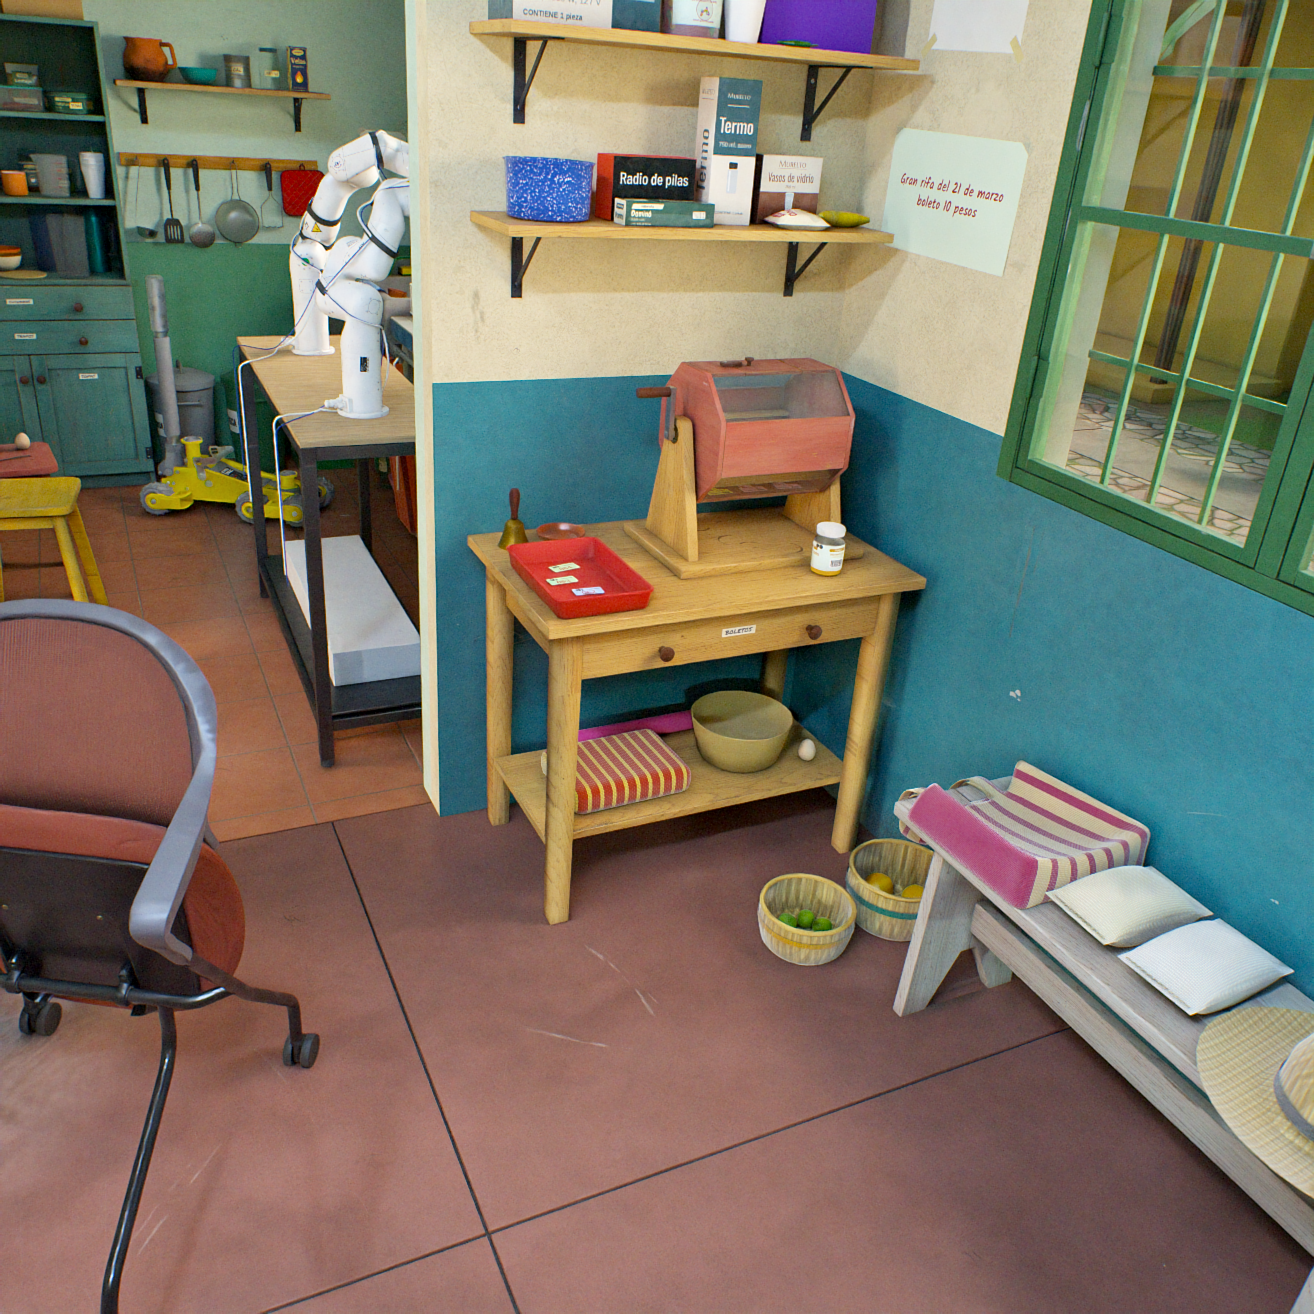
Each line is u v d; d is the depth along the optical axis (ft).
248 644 11.959
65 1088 6.690
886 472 8.787
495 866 8.860
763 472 7.893
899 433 8.582
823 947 7.934
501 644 8.633
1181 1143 6.886
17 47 14.329
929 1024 7.642
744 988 7.831
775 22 7.391
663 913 8.490
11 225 15.078
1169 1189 6.580
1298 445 5.747
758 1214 6.248
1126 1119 7.024
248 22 15.285
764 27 7.378
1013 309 7.379
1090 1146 6.819
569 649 7.338
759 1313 5.738
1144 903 6.161
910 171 8.091
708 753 9.081
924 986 7.650
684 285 8.364
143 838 5.301
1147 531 6.658
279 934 8.000
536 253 7.800
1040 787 7.318
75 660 5.440
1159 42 6.697
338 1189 6.210
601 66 7.469
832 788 10.060
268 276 16.691
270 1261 5.809
